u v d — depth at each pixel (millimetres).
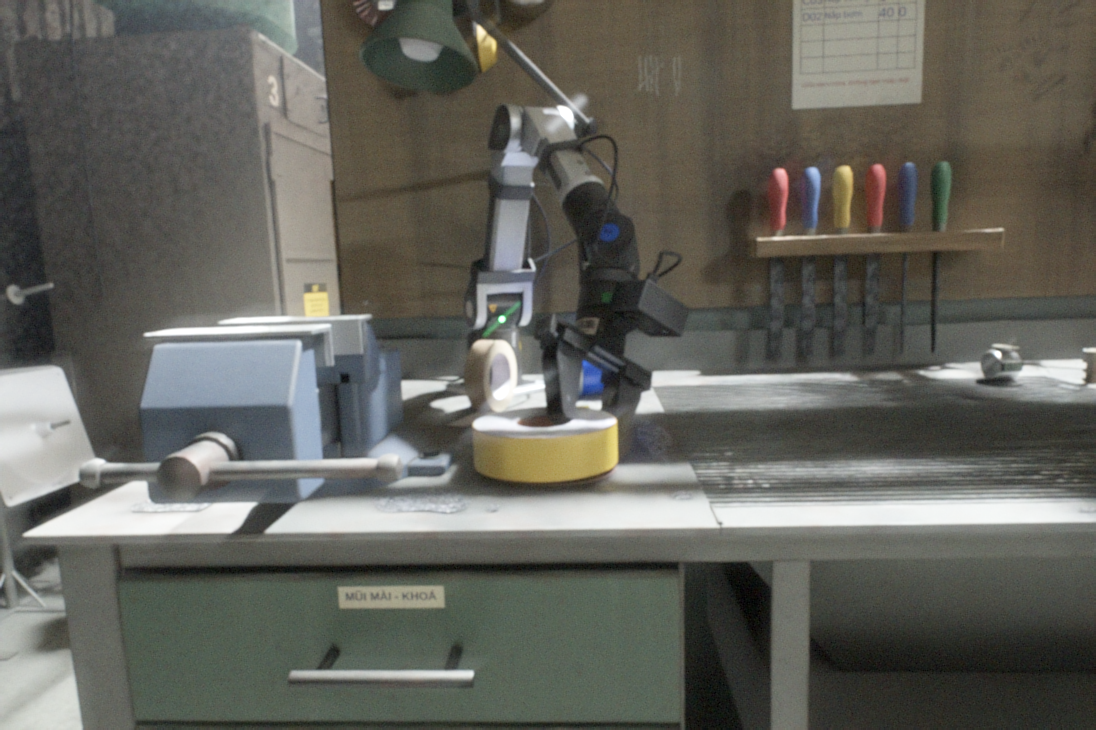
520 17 1184
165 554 578
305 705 576
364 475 436
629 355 1250
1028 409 858
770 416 878
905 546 541
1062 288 1195
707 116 1189
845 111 1175
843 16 1153
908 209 1136
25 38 2977
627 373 731
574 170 842
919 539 540
